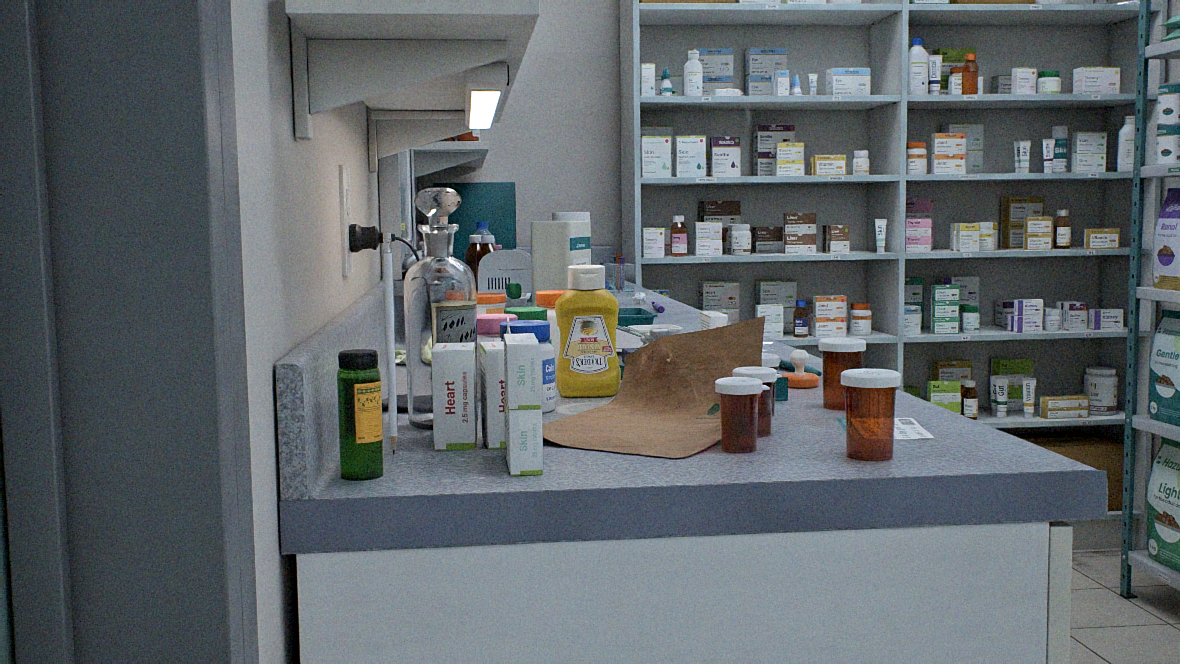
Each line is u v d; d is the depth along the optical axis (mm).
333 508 852
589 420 1151
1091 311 3776
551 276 2257
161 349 601
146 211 593
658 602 889
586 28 3746
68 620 602
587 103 3770
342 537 855
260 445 788
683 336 1215
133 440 604
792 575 899
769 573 897
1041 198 3863
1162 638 3017
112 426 602
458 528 864
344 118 1408
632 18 3464
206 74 594
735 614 897
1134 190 3231
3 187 572
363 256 1623
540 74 3745
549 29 3734
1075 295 3995
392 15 869
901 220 3599
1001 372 3908
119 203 591
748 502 886
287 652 883
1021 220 3864
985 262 3949
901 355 3641
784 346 1772
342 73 983
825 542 899
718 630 897
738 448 1013
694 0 3485
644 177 3542
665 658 894
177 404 604
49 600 594
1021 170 3708
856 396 1288
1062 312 3787
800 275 3884
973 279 3862
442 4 866
